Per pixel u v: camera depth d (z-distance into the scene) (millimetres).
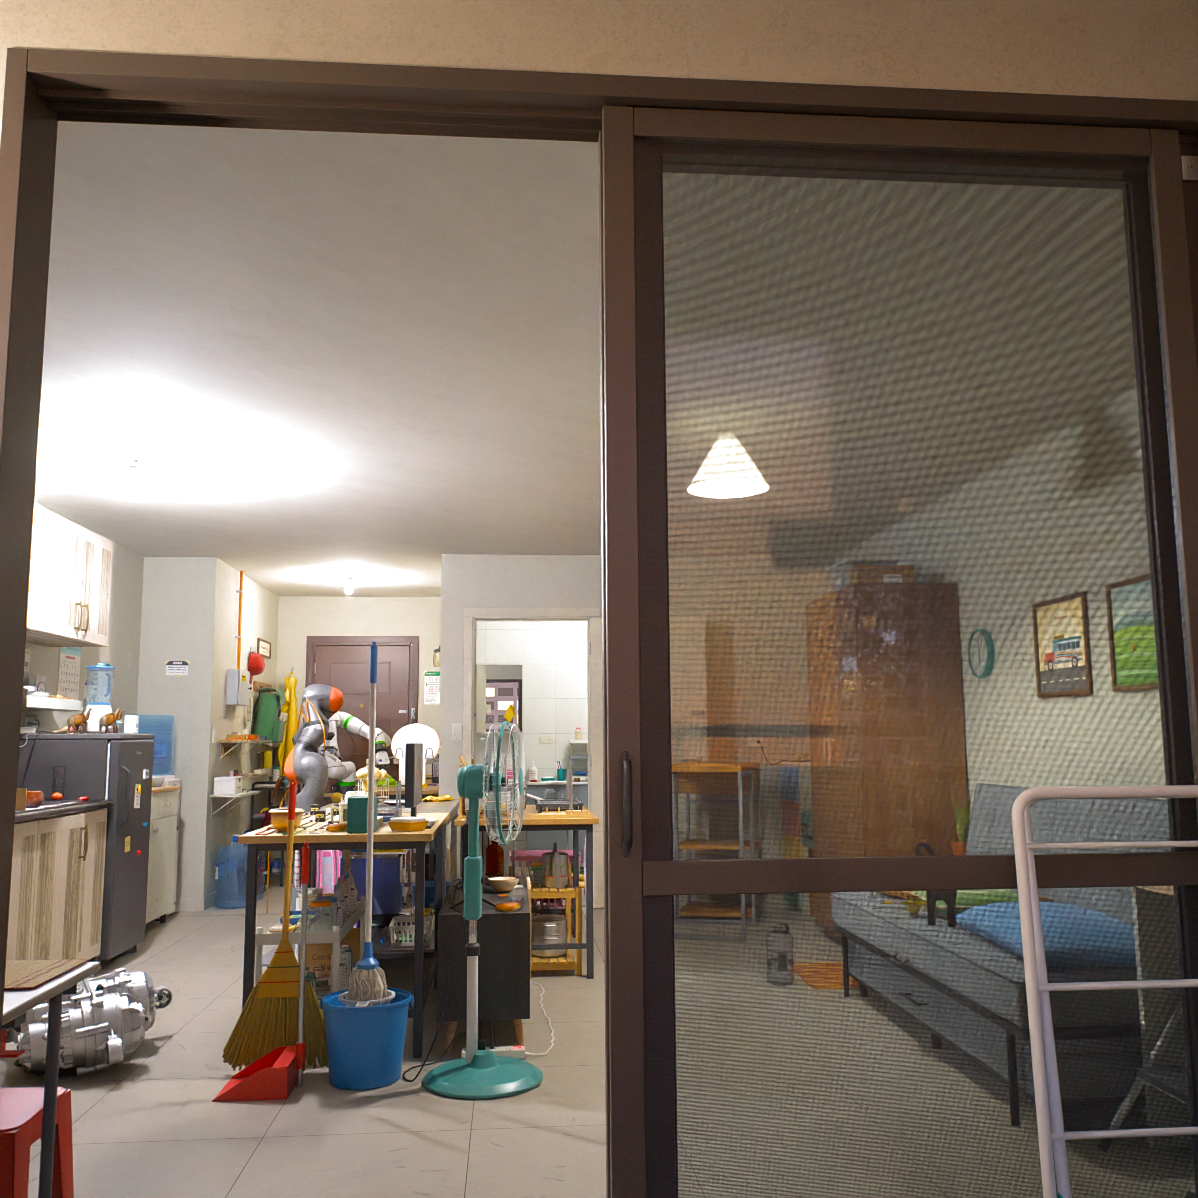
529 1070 3648
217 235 2831
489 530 6812
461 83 1562
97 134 2359
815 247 2925
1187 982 1426
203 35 1543
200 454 4973
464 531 6838
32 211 1530
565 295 3229
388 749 9697
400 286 3156
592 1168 2899
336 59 1555
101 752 5501
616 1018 1426
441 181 2567
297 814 4092
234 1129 3212
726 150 1609
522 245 2901
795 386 4076
